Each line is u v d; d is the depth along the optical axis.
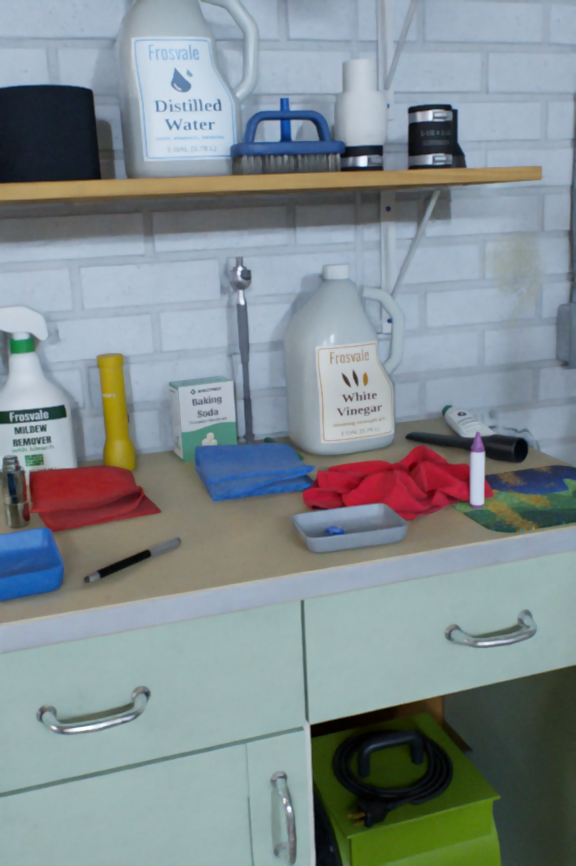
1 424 1.205
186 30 1.071
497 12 1.385
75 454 1.257
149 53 1.066
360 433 1.303
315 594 0.906
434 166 1.207
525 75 1.425
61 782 0.897
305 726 0.990
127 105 1.099
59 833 0.906
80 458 1.355
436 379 1.508
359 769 1.343
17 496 1.050
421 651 0.991
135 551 0.973
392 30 1.334
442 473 1.077
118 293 1.309
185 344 1.358
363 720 1.612
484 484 1.073
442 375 1.514
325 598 0.936
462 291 1.483
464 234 1.459
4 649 0.817
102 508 1.103
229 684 0.925
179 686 0.908
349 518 1.019
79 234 1.272
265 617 0.919
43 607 0.842
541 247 1.509
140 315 1.326
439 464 1.126
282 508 1.091
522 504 1.058
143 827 0.944
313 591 0.904
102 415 1.346
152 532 1.029
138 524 1.058
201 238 1.327
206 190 1.056
